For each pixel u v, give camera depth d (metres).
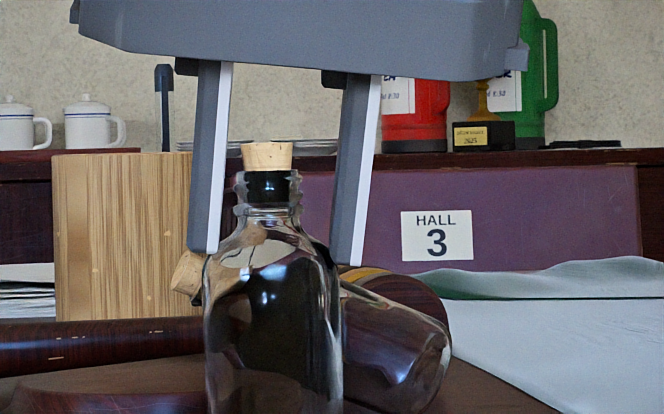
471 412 0.735
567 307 1.208
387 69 0.523
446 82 3.644
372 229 1.961
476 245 1.958
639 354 0.920
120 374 0.670
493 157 3.404
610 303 1.232
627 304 1.220
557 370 0.861
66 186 0.980
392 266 1.952
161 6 0.517
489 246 1.958
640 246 1.961
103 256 0.970
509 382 0.821
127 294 0.968
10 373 0.837
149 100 3.814
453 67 0.523
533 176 1.975
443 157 3.393
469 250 1.956
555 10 3.908
